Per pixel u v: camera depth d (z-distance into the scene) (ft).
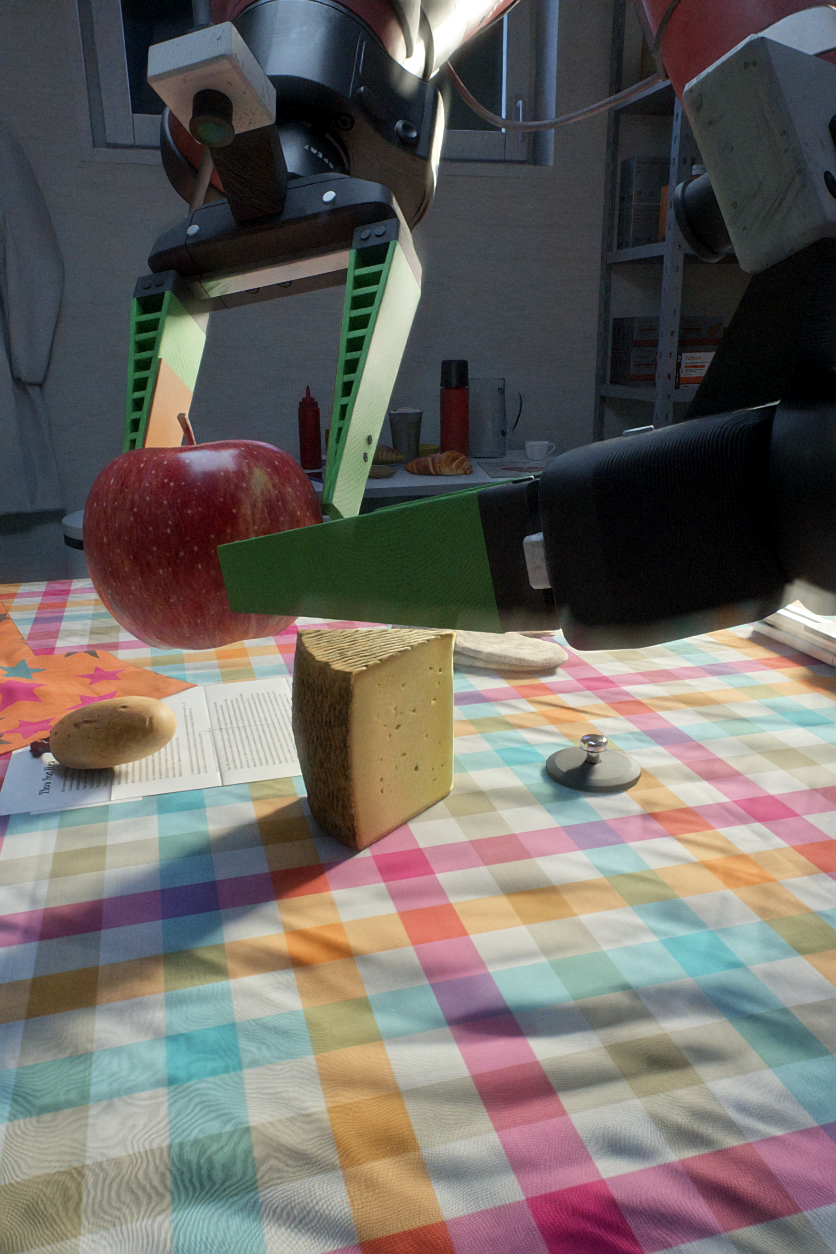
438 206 8.517
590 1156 1.219
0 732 2.522
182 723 2.578
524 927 1.679
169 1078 1.354
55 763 2.348
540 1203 1.156
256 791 2.191
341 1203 1.159
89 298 7.983
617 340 9.076
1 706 2.669
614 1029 1.435
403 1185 1.181
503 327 8.970
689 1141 1.241
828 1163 1.210
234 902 1.764
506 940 1.644
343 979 1.551
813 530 0.566
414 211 1.526
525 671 2.948
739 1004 1.487
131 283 8.035
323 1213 1.146
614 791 2.171
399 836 1.986
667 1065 1.366
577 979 1.545
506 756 2.356
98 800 2.157
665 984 1.532
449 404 8.097
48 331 7.827
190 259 1.364
